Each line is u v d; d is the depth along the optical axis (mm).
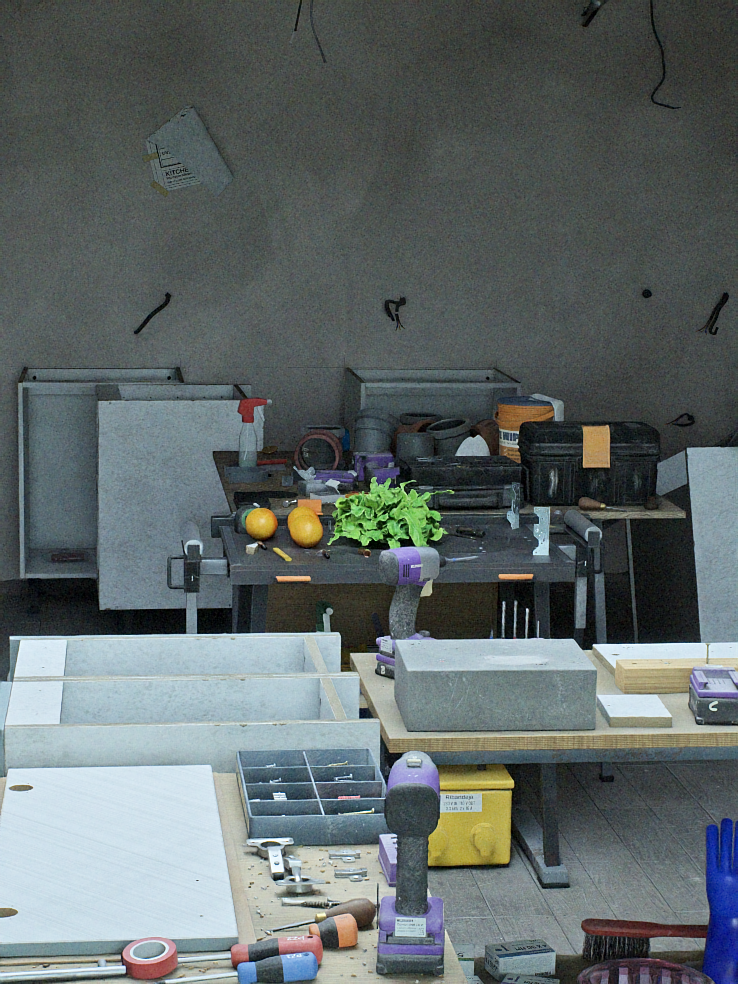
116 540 7494
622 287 8712
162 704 3565
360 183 8528
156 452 7467
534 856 5307
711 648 3980
